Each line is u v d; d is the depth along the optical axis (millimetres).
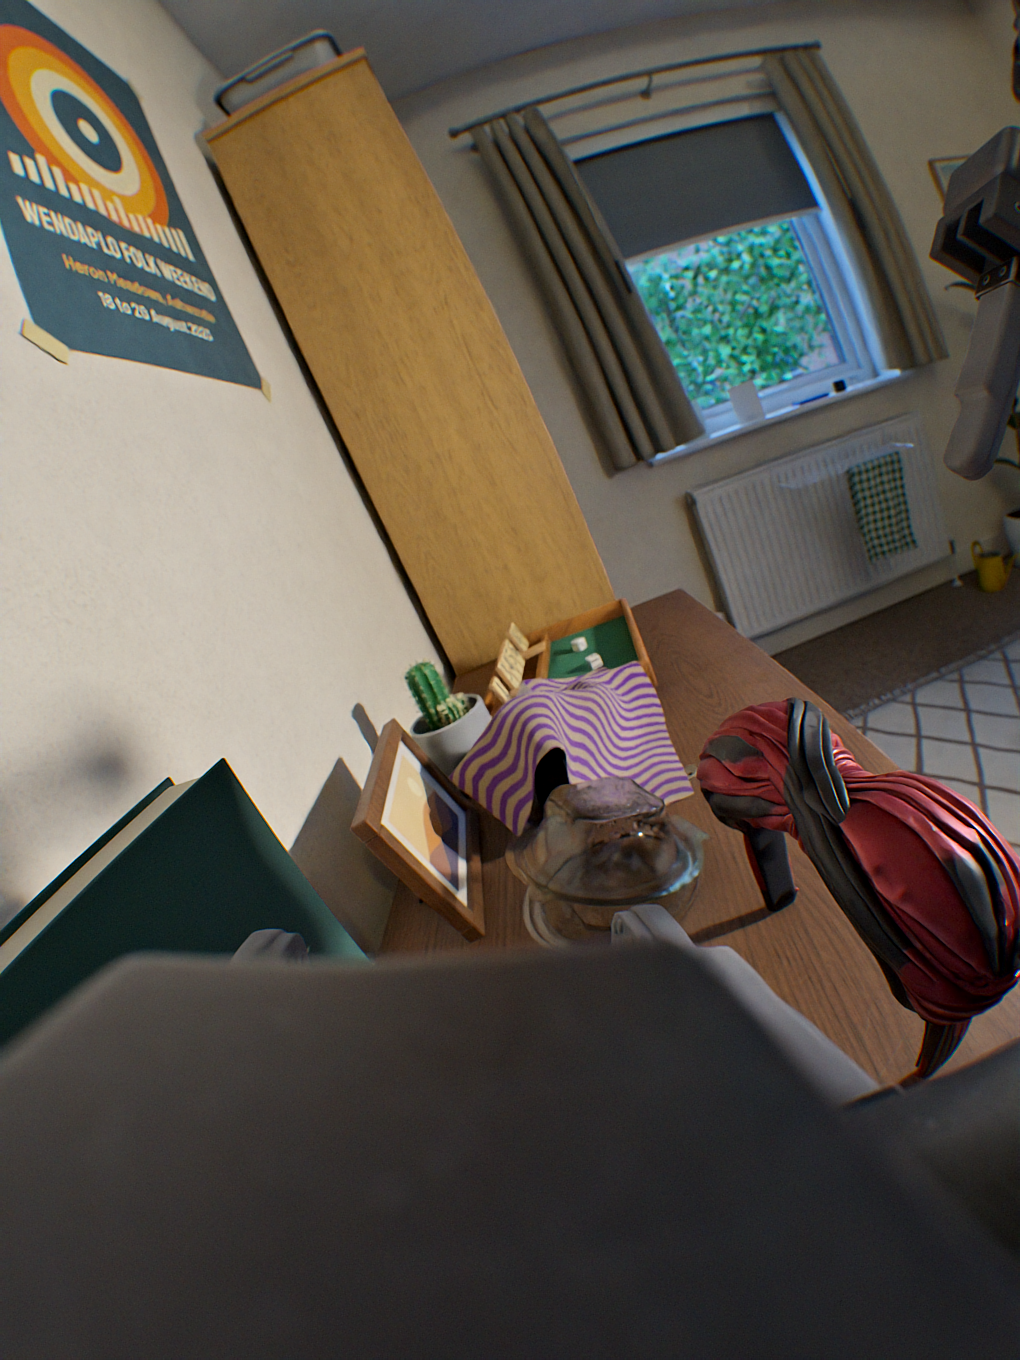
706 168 1593
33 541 262
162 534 387
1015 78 108
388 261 768
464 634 993
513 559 944
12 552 245
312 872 422
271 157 691
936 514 1838
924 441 1746
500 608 975
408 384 843
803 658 2055
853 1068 52
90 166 370
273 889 173
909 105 1309
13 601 239
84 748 260
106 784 267
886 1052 196
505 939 379
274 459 637
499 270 1725
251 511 540
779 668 550
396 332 812
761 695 521
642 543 2070
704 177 1608
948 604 1881
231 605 451
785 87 1255
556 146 1414
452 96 1460
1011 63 1068
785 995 250
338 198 725
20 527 254
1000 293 131
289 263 766
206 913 146
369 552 869
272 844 179
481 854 487
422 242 756
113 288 388
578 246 1537
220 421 531
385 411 859
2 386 253
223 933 149
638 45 1342
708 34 1294
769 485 1851
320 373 836
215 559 449
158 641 348
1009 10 891
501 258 1708
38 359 287
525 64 1400
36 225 290
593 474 1985
